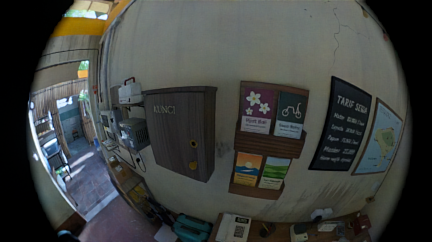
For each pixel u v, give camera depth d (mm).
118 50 488
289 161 369
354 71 167
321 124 300
